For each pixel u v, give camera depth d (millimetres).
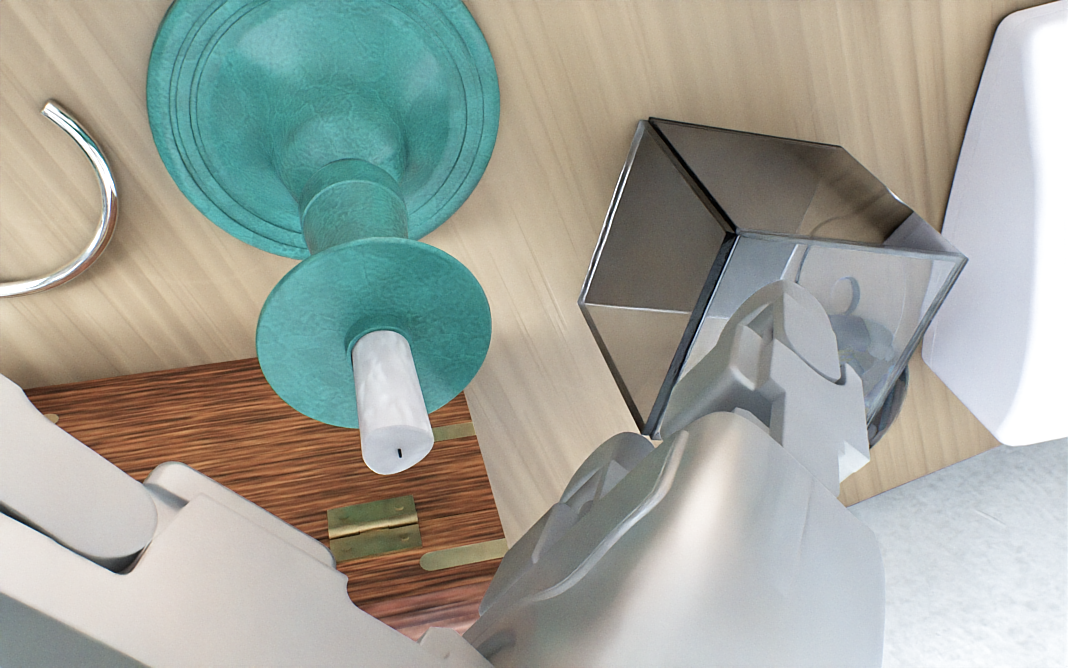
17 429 104
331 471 305
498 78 312
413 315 209
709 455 133
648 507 127
